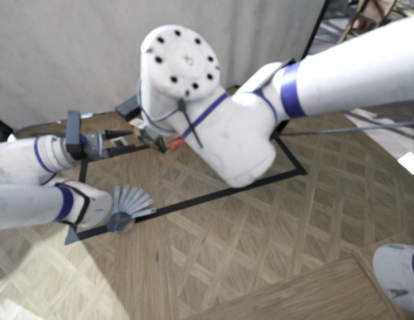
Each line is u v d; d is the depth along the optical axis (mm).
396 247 525
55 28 702
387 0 1750
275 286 521
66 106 978
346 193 686
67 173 792
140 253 586
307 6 911
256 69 1119
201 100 204
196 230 621
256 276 537
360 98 198
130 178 763
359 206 654
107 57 825
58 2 641
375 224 615
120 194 719
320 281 525
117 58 855
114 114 1035
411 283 429
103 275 554
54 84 872
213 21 834
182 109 194
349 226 614
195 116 212
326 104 224
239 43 965
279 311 488
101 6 690
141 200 653
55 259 586
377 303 488
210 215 651
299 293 510
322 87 213
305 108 243
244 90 275
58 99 935
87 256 588
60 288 538
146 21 765
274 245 585
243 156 223
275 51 1049
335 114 961
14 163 380
